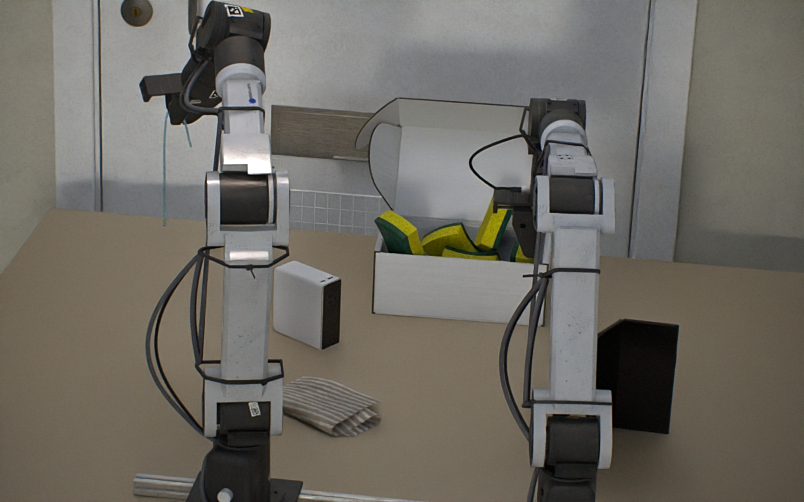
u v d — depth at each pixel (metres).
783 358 3.241
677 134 3.632
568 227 2.661
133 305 3.320
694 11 3.552
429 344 3.238
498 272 3.281
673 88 3.604
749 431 3.030
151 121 3.754
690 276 3.495
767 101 3.610
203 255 2.556
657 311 3.372
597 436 2.639
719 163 3.660
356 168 3.743
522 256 3.319
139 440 2.942
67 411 3.008
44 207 3.833
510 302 3.297
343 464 2.904
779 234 3.694
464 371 3.163
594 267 2.652
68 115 3.746
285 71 3.693
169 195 3.802
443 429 3.002
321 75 3.688
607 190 2.696
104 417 2.996
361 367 3.162
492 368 3.175
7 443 2.920
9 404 3.020
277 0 3.648
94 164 3.779
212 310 3.315
